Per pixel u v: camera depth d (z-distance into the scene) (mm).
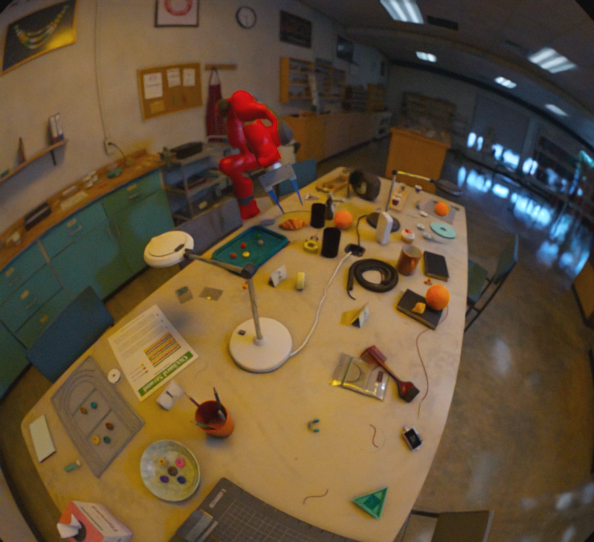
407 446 447
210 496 352
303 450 457
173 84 1699
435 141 2670
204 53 1742
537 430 841
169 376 572
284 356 619
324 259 944
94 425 422
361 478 401
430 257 939
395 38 3042
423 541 560
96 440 385
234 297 793
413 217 1236
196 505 338
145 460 378
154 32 1171
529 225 3092
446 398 527
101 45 873
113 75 1166
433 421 485
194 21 1370
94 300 725
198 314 736
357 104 4837
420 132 3068
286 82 2838
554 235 2990
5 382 786
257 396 554
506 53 1709
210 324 710
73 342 642
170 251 526
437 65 4953
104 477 327
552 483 467
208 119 2264
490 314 1644
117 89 1282
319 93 3669
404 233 1025
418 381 574
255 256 938
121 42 1002
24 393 908
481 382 1221
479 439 942
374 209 1273
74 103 1022
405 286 842
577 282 1735
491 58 2159
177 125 2017
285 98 3021
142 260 1835
